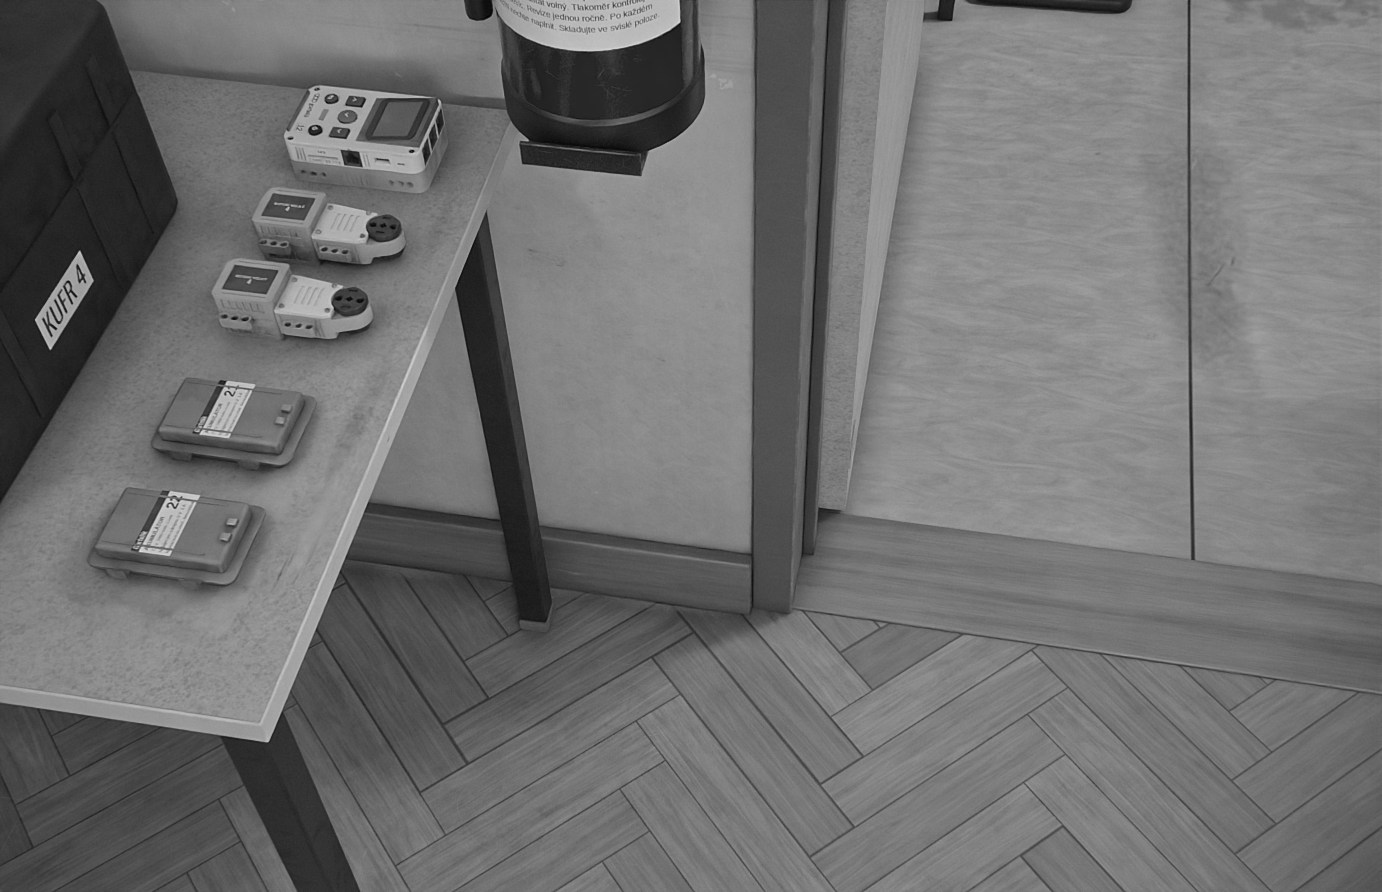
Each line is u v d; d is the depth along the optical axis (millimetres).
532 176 1414
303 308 1142
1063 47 2533
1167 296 2167
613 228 1443
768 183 1356
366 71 1360
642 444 1676
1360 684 1765
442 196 1265
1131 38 2540
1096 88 2463
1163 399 2048
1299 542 1895
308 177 1279
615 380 1605
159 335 1174
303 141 1252
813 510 1837
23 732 1790
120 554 1021
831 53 1349
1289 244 2223
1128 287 2181
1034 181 2330
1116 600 1846
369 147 1245
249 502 1069
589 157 1145
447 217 1249
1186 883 1626
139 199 1198
